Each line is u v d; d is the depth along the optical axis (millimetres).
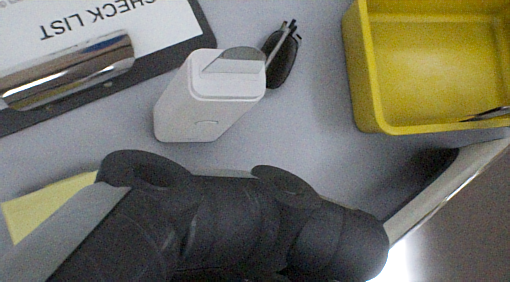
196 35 384
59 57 346
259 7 408
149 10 376
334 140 409
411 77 435
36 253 73
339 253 130
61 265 71
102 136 357
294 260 132
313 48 416
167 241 93
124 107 364
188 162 371
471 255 328
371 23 432
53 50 352
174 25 380
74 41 357
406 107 429
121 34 361
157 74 372
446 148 439
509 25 462
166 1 381
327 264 132
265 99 397
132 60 355
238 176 125
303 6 420
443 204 307
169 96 297
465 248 328
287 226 126
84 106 356
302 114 404
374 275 135
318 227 129
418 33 445
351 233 131
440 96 441
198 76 242
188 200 103
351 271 132
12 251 74
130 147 361
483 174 320
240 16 402
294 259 132
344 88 419
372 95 366
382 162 419
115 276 75
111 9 368
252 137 389
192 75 241
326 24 424
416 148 430
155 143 367
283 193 128
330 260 131
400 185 420
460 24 460
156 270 86
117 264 77
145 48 371
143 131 365
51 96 338
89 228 81
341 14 429
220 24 396
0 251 327
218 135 348
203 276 132
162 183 104
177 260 99
